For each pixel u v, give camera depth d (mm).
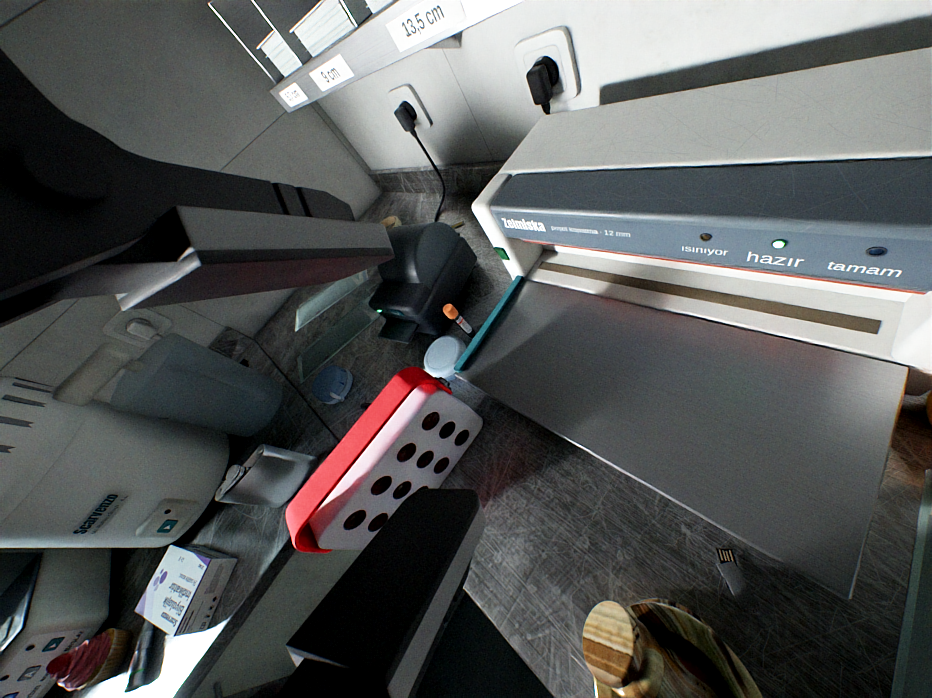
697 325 307
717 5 308
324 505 315
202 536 548
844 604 220
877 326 246
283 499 497
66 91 565
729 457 244
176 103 660
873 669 202
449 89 566
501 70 483
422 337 566
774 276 288
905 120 192
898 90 205
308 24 276
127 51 598
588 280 395
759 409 252
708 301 314
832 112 218
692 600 253
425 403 328
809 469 221
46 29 534
